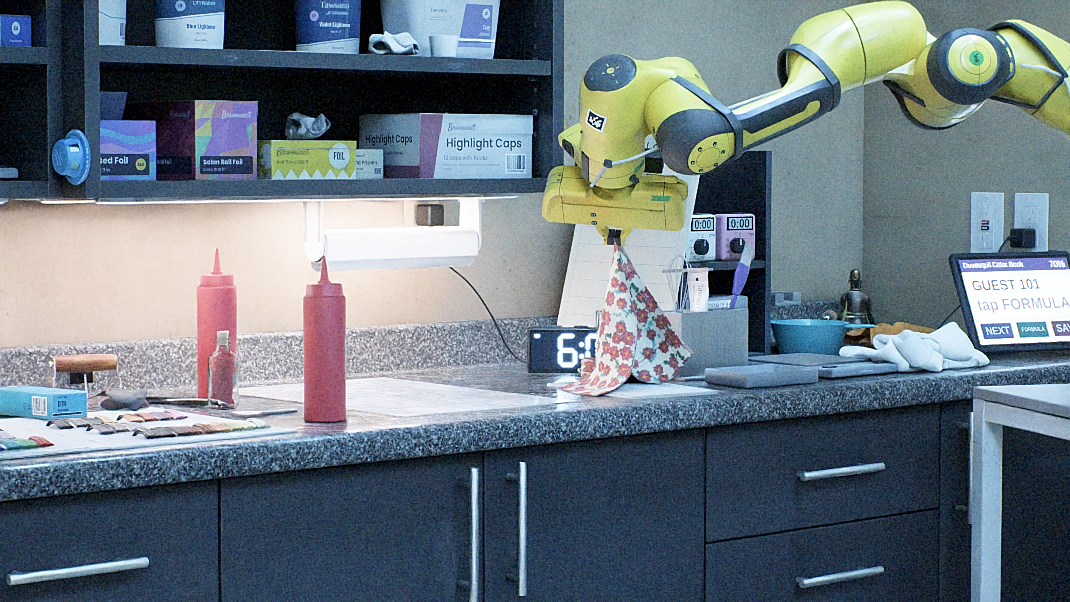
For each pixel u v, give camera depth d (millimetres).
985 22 4048
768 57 4099
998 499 3360
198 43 3027
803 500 3334
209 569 2682
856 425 3400
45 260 3192
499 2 3388
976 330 3753
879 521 3444
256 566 2725
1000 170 4035
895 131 4212
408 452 2825
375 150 3328
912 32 3159
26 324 3178
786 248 4151
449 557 2914
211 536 2682
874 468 3379
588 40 3821
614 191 3209
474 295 3689
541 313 3782
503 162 3374
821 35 3136
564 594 3042
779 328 3783
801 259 4178
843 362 3532
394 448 2811
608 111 3066
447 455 2904
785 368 3440
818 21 3156
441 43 3253
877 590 3448
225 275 3105
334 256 3311
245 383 3375
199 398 3118
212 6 3034
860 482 3412
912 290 4197
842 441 3382
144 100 3270
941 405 3525
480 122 3342
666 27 3934
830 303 4197
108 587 2597
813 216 4194
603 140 3103
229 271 3387
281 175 3177
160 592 2641
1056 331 3820
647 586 3140
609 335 3254
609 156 3125
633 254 3647
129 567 2575
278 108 3418
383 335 3544
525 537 2949
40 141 2923
